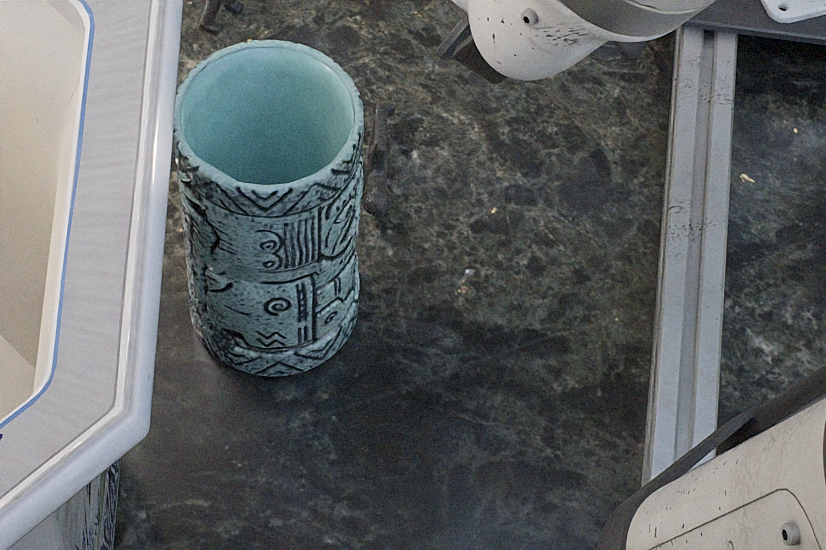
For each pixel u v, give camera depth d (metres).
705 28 1.008
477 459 0.901
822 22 1.008
